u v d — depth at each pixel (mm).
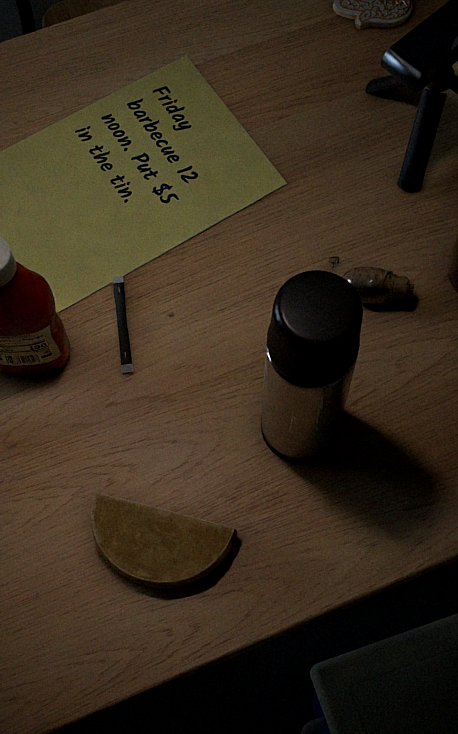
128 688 947
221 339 1082
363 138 1178
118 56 1228
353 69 1216
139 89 1207
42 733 933
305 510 1010
